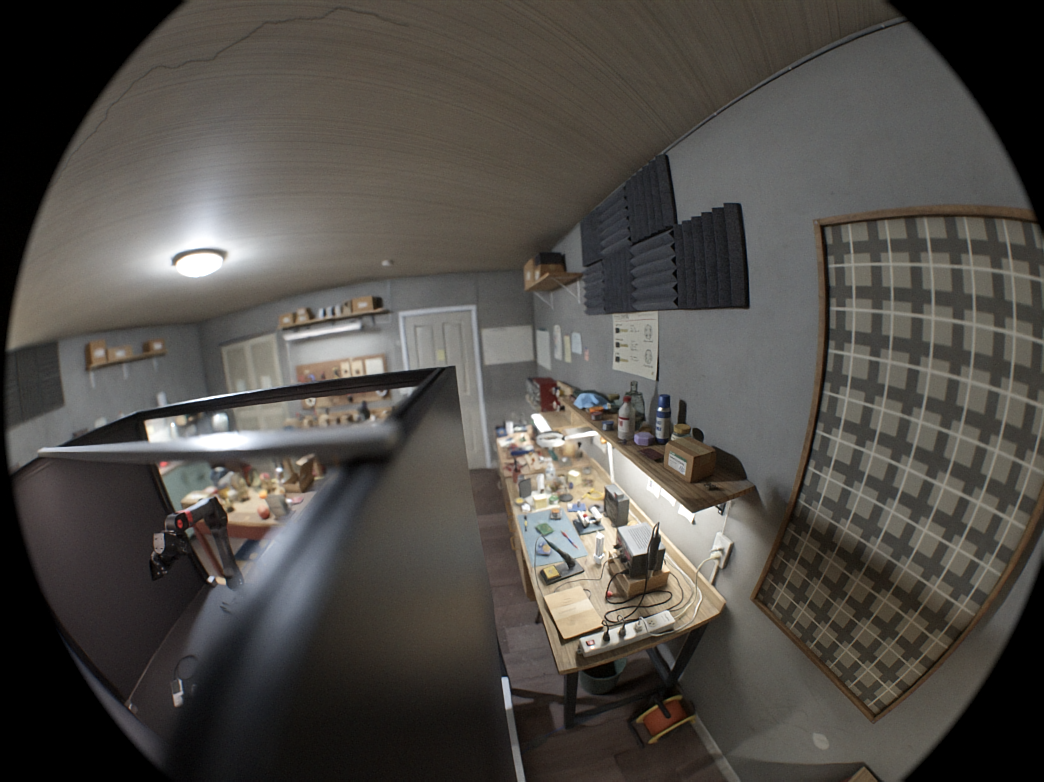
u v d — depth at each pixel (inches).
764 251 23.54
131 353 50.51
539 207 59.74
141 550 16.31
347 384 27.32
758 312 26.20
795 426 23.06
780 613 20.27
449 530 15.52
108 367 39.99
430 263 104.28
